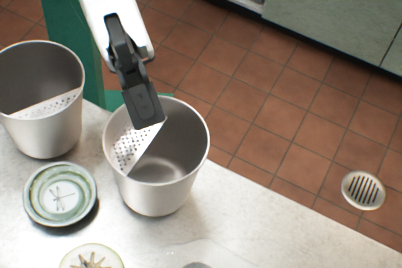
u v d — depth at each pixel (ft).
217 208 2.527
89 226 2.432
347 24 6.330
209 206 2.529
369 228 5.805
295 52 7.065
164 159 2.625
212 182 2.598
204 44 7.020
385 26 6.106
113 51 1.770
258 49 7.044
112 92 6.452
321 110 6.595
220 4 7.386
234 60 6.914
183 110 2.339
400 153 6.348
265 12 6.782
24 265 2.317
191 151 2.458
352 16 6.215
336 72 6.936
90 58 4.490
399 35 6.107
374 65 6.916
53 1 3.977
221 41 7.070
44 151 2.492
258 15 7.211
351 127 6.494
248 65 6.888
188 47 6.972
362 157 6.278
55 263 2.331
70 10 4.049
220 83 6.699
